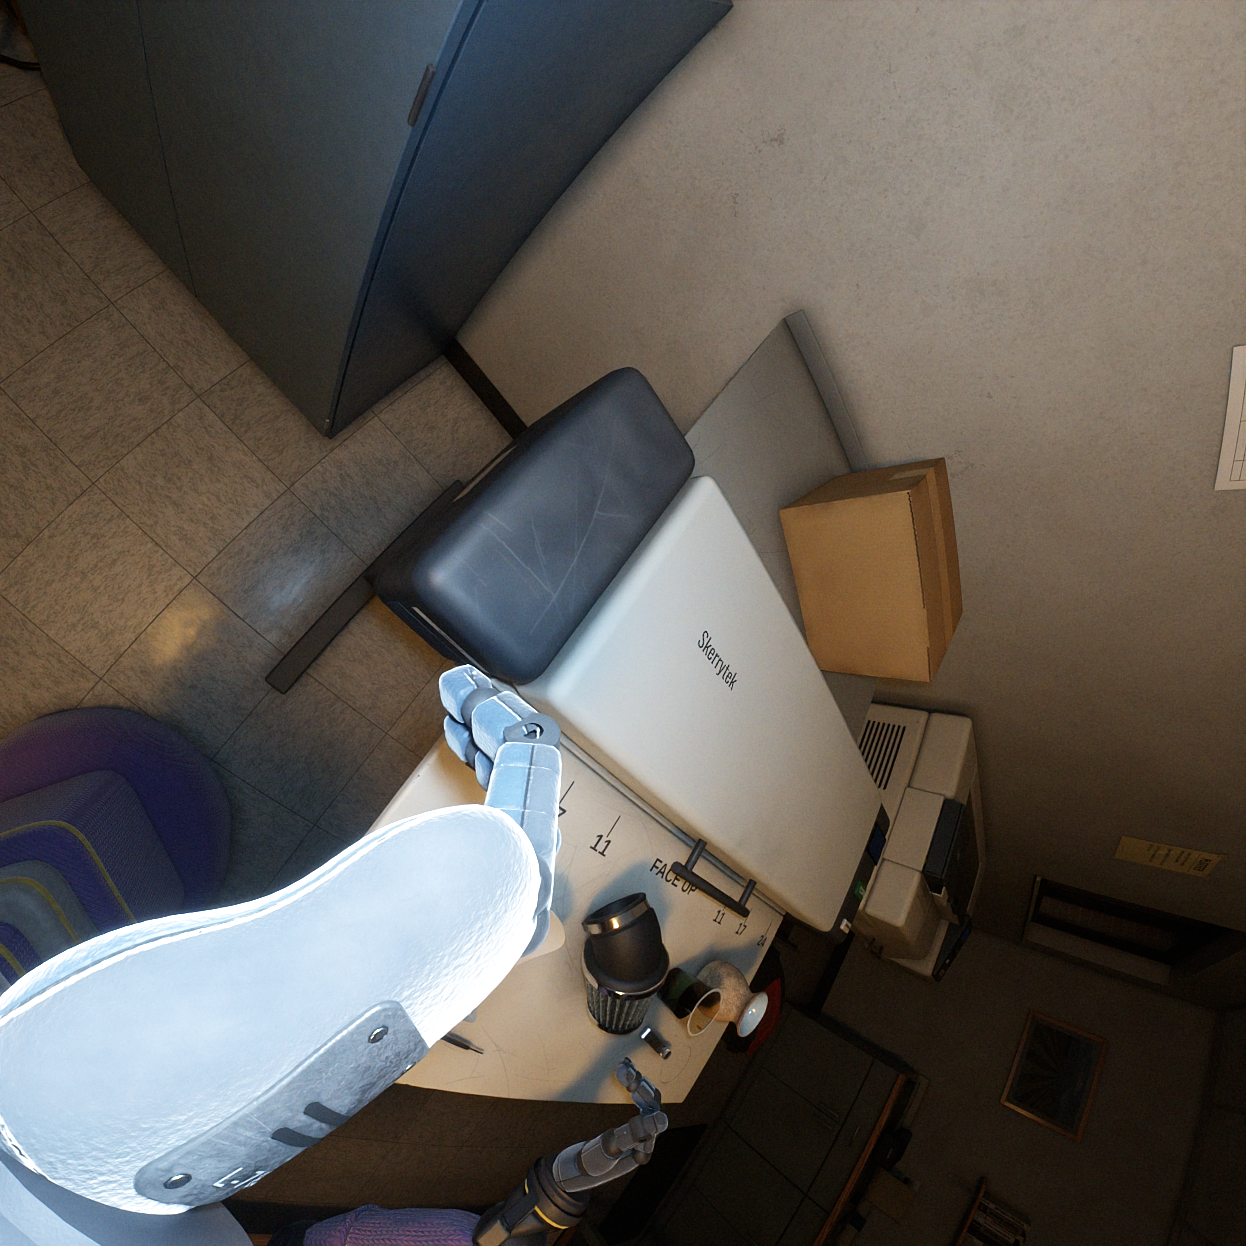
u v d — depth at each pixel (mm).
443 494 1176
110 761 641
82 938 408
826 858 556
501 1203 286
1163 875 983
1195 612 521
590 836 415
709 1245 1676
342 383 757
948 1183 1616
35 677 663
